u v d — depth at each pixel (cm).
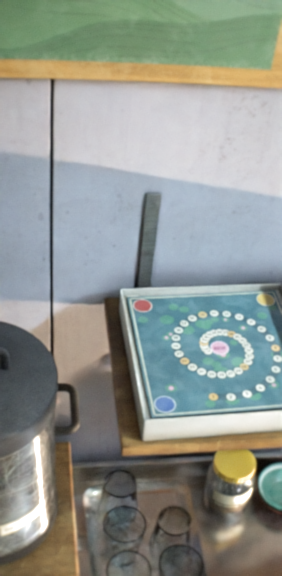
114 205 103.7
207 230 108.5
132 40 86.2
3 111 92.1
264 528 136.6
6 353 97.5
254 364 101.1
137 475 142.0
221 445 95.7
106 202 103.2
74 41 85.4
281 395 97.2
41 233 105.4
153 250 109.2
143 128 96.1
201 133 97.6
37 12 82.6
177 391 96.4
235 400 96.0
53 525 118.9
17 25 83.3
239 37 87.4
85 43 85.8
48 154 97.0
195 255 111.4
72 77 88.5
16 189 100.0
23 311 114.8
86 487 140.6
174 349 102.1
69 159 97.9
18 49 85.2
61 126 94.5
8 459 96.0
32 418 94.7
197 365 100.1
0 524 105.1
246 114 96.4
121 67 88.4
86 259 109.5
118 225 106.1
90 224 105.4
